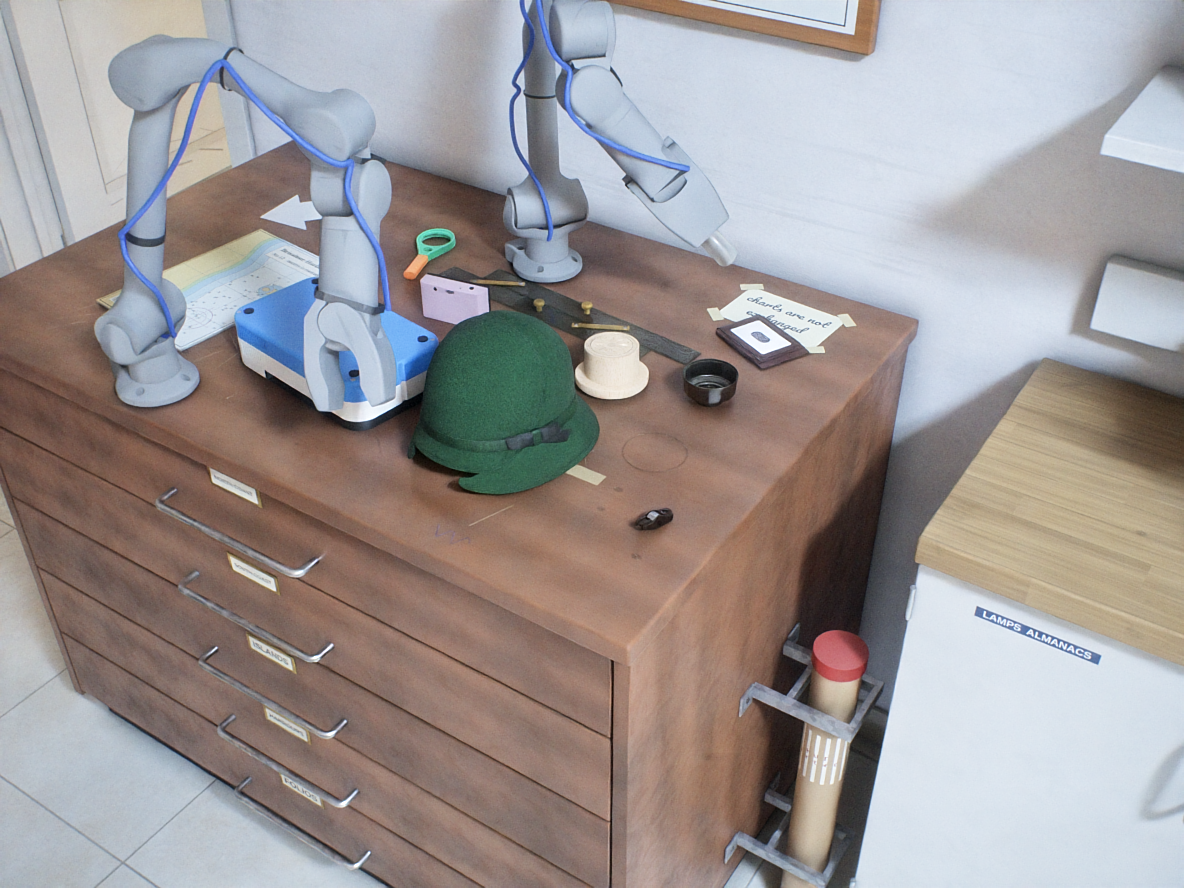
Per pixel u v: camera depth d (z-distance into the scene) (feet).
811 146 5.908
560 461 5.023
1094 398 5.468
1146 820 4.897
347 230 4.519
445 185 7.188
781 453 5.155
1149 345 5.482
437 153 7.278
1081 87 5.092
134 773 7.516
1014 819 5.296
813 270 6.251
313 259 6.455
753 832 6.756
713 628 5.059
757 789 6.520
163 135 4.735
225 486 5.373
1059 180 5.335
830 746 5.828
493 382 4.743
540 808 5.282
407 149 7.397
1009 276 5.684
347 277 4.535
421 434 4.961
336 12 7.158
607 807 4.987
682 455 5.145
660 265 6.429
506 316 4.911
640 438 5.239
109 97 10.792
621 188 6.660
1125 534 4.747
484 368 4.746
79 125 10.615
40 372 5.663
